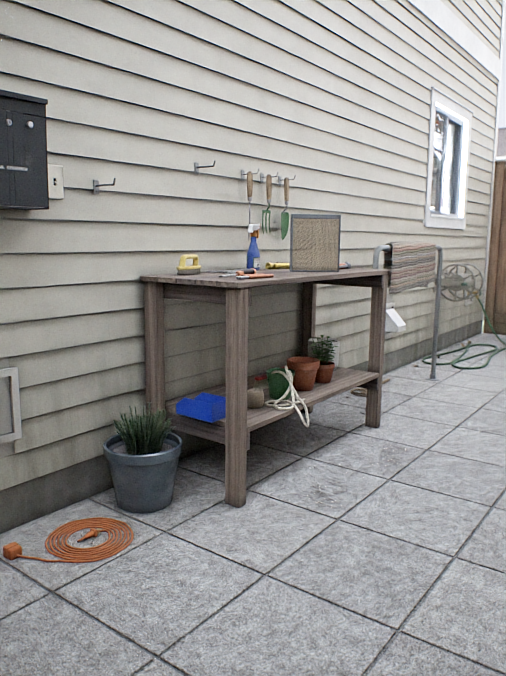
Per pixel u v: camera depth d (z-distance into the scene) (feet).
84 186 6.907
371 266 13.437
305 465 8.688
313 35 10.469
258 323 10.086
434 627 5.031
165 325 8.262
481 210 19.884
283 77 9.901
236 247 9.346
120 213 7.397
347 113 11.763
